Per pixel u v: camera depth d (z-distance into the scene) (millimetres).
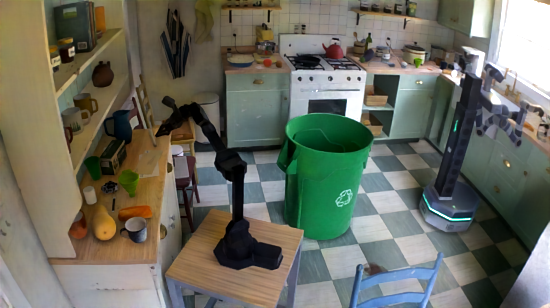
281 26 3676
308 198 2488
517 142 2236
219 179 3334
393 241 2650
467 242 2599
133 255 1305
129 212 1450
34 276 1098
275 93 3409
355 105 3554
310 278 2348
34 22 811
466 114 2313
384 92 3756
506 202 2646
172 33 3524
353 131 2694
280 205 3027
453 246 2570
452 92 3381
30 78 891
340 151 2827
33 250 1128
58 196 1111
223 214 1794
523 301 1496
